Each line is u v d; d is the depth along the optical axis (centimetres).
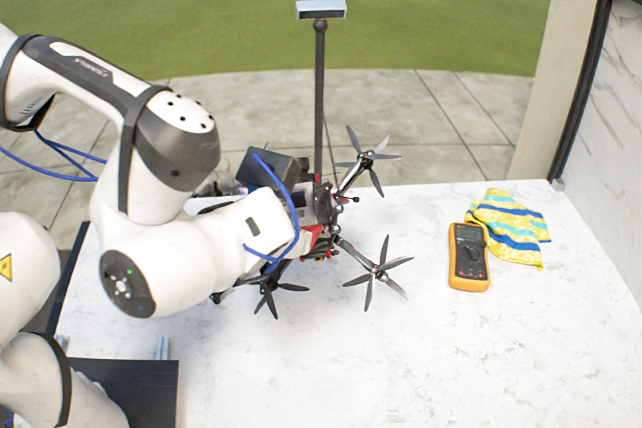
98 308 74.7
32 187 217.0
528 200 103.7
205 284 39.5
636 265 77.7
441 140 260.0
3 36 34.1
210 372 66.8
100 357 66.5
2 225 32.9
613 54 78.0
